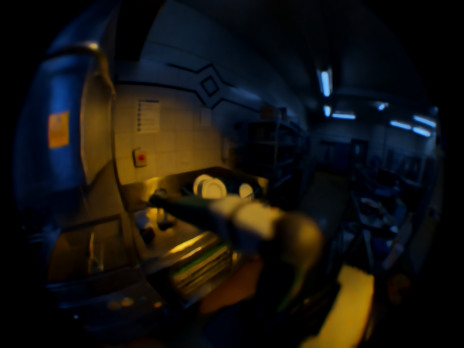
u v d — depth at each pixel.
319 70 1.476
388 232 0.345
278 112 1.580
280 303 0.139
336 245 1.050
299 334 0.066
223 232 0.195
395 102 0.954
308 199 2.808
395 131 2.528
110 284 0.219
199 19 0.774
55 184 0.105
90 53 0.073
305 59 1.531
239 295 0.832
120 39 0.395
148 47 0.605
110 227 0.614
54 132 0.089
